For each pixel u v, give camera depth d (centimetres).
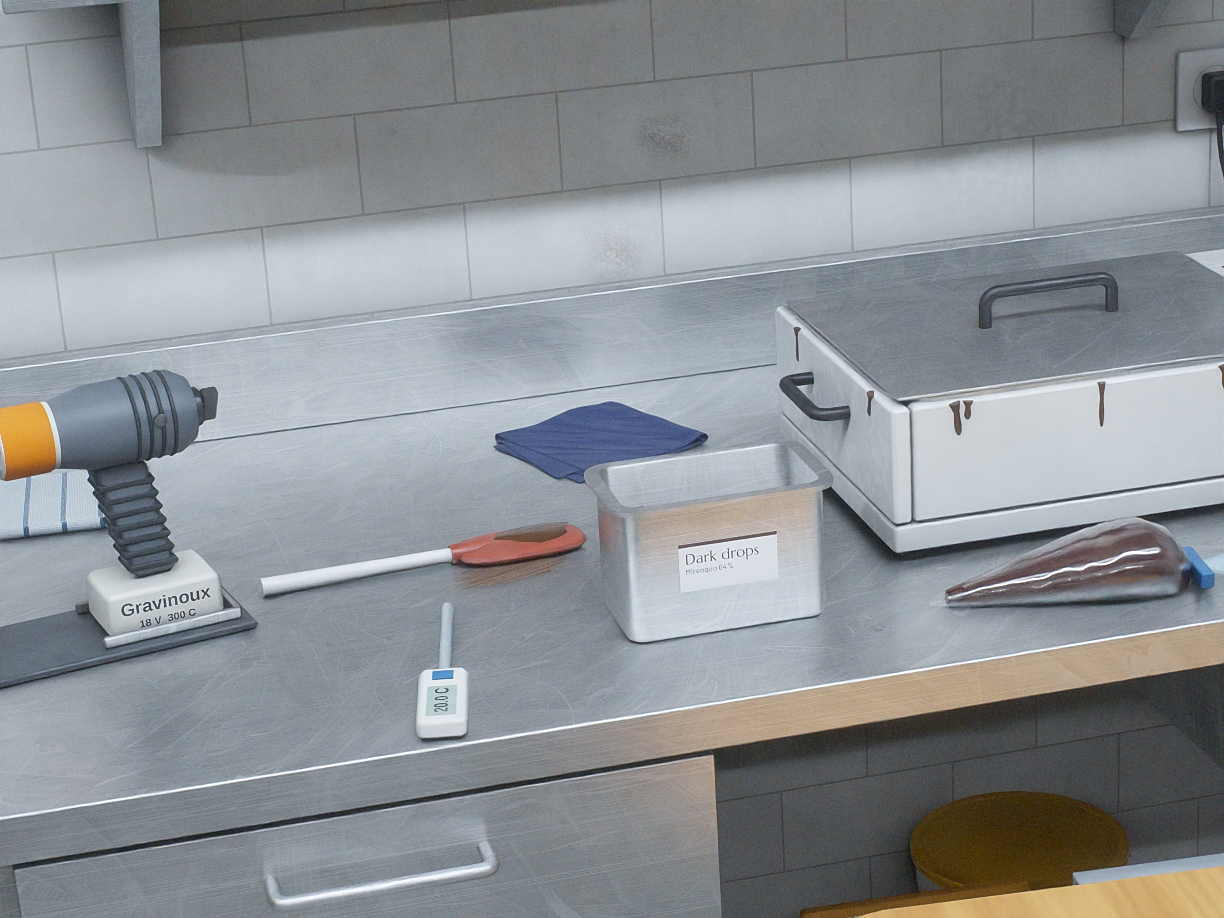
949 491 222.3
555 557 229.3
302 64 256.1
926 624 211.6
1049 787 303.4
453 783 197.2
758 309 272.9
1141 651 208.3
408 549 232.9
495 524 237.3
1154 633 208.1
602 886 203.4
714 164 269.7
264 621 219.7
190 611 217.5
